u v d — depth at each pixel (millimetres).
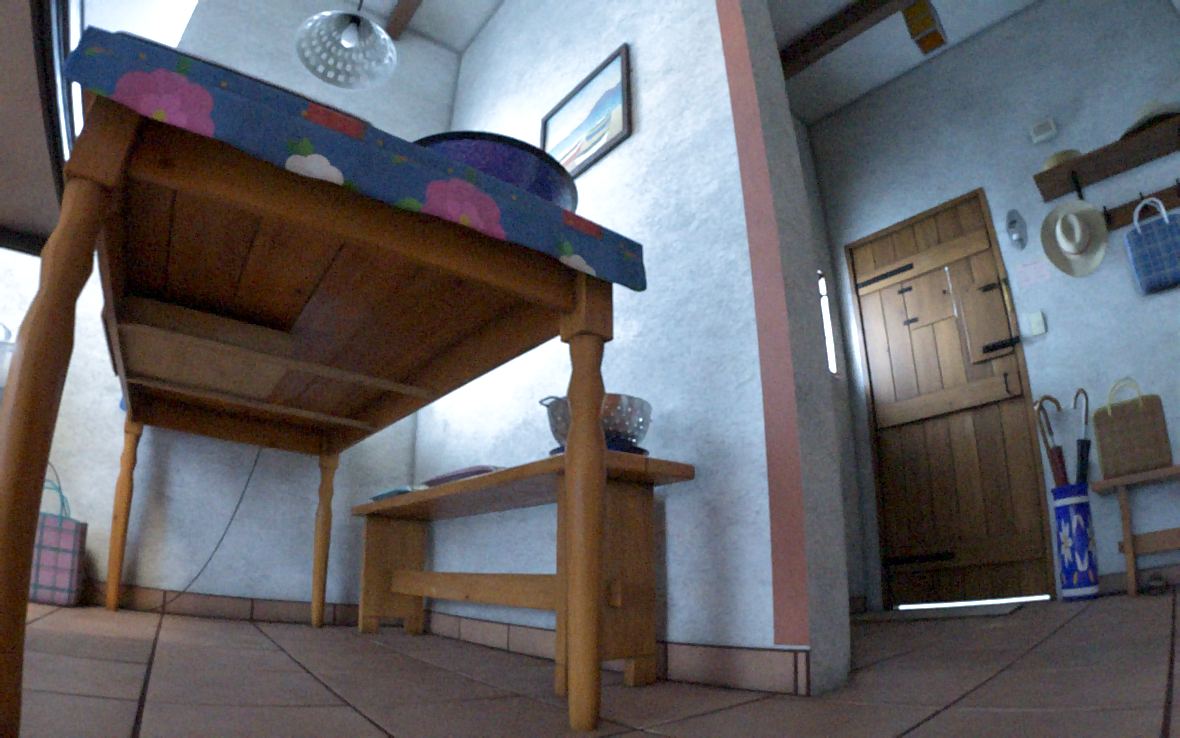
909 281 3138
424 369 1553
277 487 2200
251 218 884
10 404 449
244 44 2428
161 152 613
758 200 1315
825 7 2913
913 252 3140
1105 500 2130
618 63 1880
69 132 711
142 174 599
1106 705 605
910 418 2992
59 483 1616
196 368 1326
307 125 689
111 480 1787
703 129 1505
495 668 1422
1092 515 2165
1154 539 1792
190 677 903
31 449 458
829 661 1051
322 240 961
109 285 855
